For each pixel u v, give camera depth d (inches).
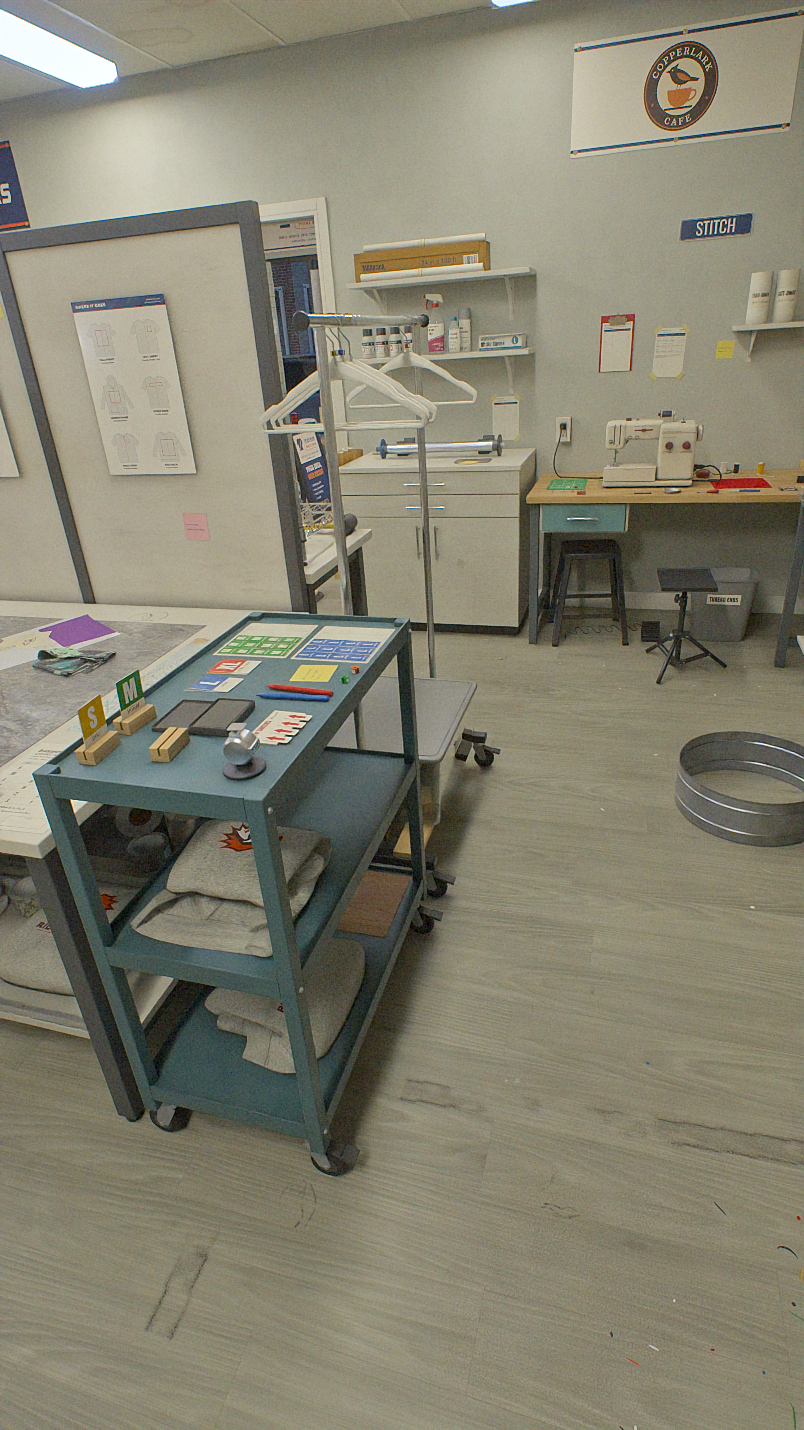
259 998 60.96
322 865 54.32
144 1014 62.02
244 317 71.97
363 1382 45.48
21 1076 66.58
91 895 48.72
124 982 52.80
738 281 133.48
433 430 160.36
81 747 45.93
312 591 87.05
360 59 134.65
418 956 76.45
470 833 94.68
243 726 42.75
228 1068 58.21
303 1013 48.04
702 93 123.42
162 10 119.15
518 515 141.41
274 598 85.13
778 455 143.95
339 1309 48.99
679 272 135.36
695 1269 49.76
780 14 116.64
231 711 50.06
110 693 67.12
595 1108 60.42
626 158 130.17
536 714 122.70
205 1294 50.27
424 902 83.68
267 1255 52.18
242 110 143.57
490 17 126.86
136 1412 44.89
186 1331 48.43
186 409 77.89
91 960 54.40
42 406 82.18
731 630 143.40
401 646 62.96
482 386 153.58
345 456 153.93
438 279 138.58
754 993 69.63
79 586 91.92
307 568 85.78
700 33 120.23
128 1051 55.28
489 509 142.47
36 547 91.53
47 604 93.07
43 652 74.47
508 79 129.91
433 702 93.77
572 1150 57.46
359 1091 63.13
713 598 141.10
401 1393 44.89
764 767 102.11
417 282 139.89
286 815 63.95
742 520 150.95
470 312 148.04
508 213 138.77
